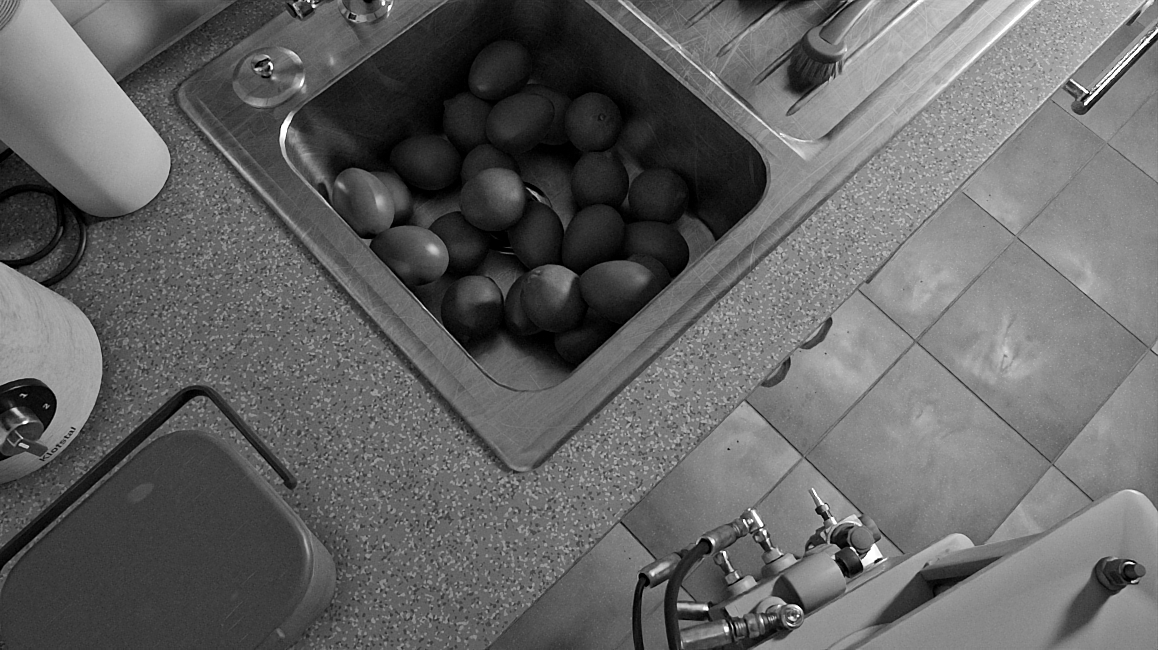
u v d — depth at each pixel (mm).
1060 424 1627
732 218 882
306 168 839
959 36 827
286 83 796
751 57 825
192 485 518
